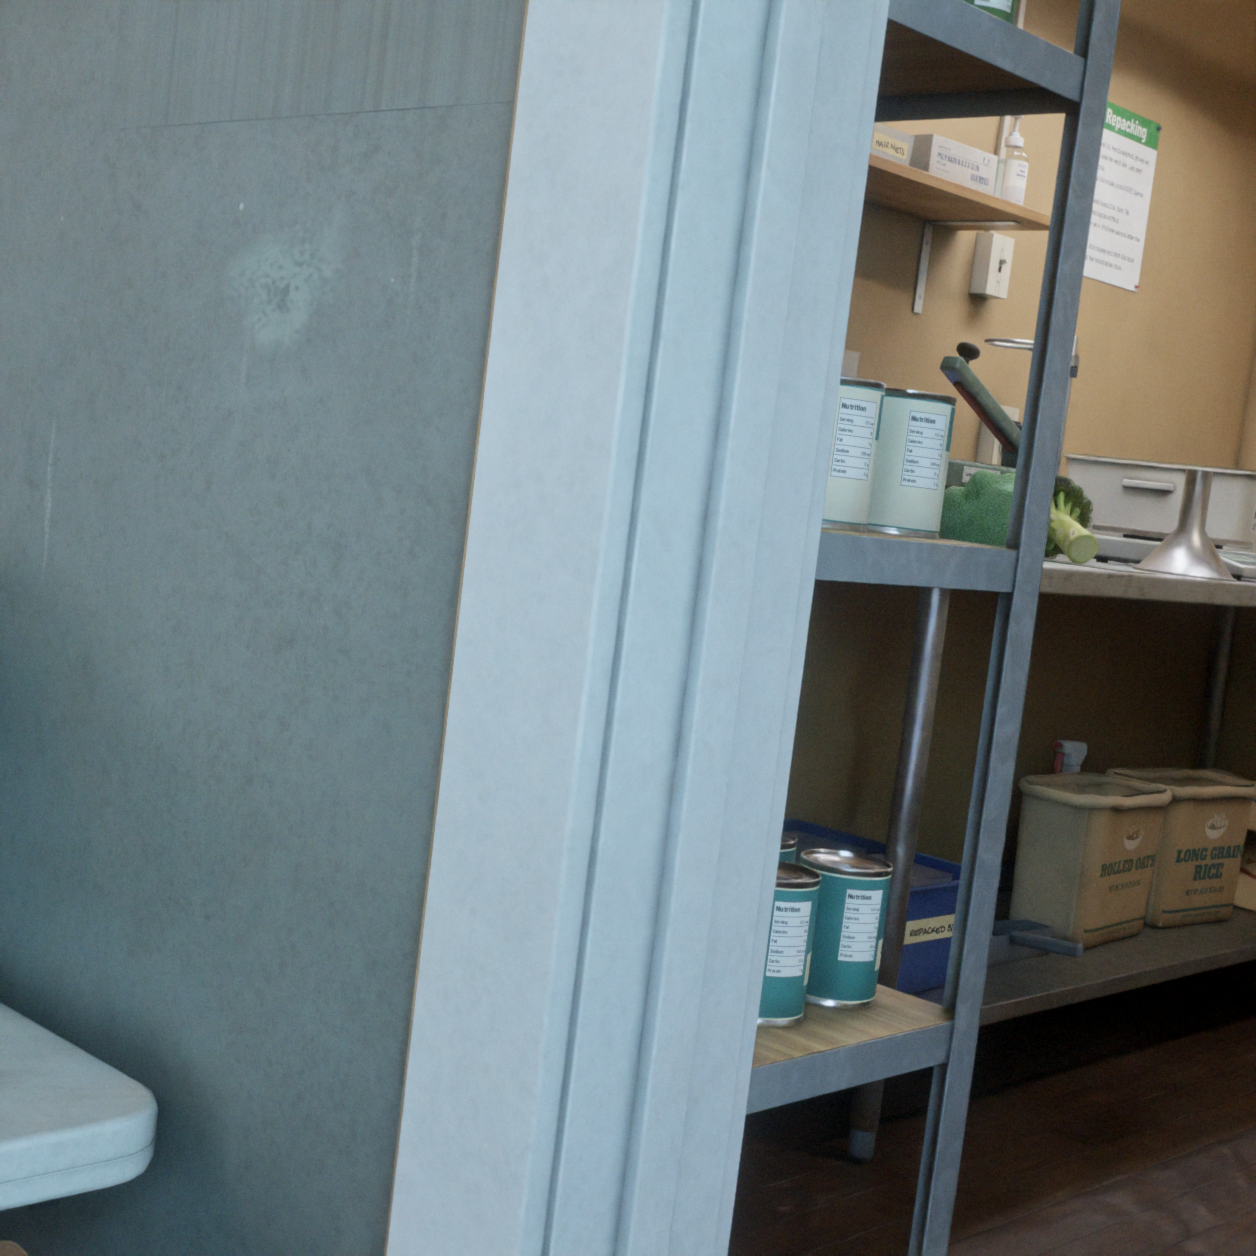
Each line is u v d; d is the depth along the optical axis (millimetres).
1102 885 3225
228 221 1223
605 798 977
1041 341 1493
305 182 1166
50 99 1383
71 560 1348
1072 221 1448
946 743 3794
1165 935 3417
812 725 3462
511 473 1002
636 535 965
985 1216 2485
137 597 1287
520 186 1002
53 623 1363
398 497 1097
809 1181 2534
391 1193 1060
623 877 994
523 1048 985
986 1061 3187
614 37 956
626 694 975
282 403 1178
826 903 1489
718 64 957
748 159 984
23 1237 1373
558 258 981
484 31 1054
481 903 1010
